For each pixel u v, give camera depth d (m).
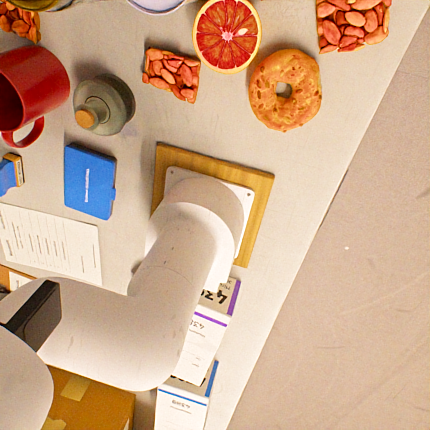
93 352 0.353
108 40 0.494
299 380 2.177
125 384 0.357
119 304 0.375
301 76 0.434
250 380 2.293
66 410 0.890
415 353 1.852
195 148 0.543
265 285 0.649
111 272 0.730
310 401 2.250
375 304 1.757
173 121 0.530
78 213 0.669
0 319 0.343
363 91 0.451
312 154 0.505
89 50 0.508
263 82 0.444
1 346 0.102
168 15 0.460
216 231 0.501
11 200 0.691
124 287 0.743
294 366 2.126
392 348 1.872
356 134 0.478
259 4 0.431
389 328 1.811
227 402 0.860
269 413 2.417
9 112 0.524
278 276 0.631
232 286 0.643
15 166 0.623
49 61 0.508
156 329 0.364
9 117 0.517
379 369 1.970
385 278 1.669
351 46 0.413
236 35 0.418
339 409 2.219
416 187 1.424
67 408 0.894
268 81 0.444
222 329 0.614
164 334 0.366
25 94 0.462
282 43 0.445
